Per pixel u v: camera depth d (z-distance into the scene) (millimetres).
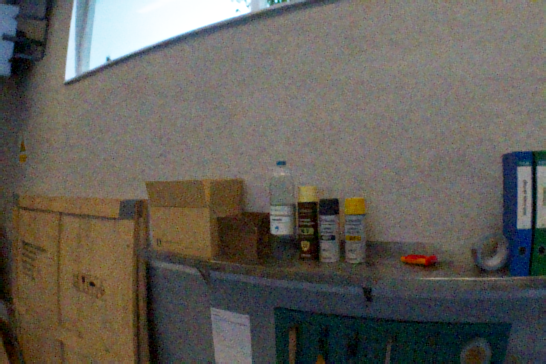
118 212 1832
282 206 1227
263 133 1478
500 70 1029
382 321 1219
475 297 1077
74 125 2182
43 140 2430
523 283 758
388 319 1230
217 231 1338
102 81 2022
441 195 1147
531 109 981
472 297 1083
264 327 1489
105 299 1845
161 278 1784
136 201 1812
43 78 2462
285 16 1422
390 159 1234
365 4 1257
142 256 1415
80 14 2329
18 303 2441
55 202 2209
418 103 1180
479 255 873
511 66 1008
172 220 1385
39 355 2241
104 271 1873
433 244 1155
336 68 1323
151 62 1802
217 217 1318
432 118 1158
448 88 1126
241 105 1528
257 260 1233
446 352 1114
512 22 991
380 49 1239
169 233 1395
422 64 1167
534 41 956
